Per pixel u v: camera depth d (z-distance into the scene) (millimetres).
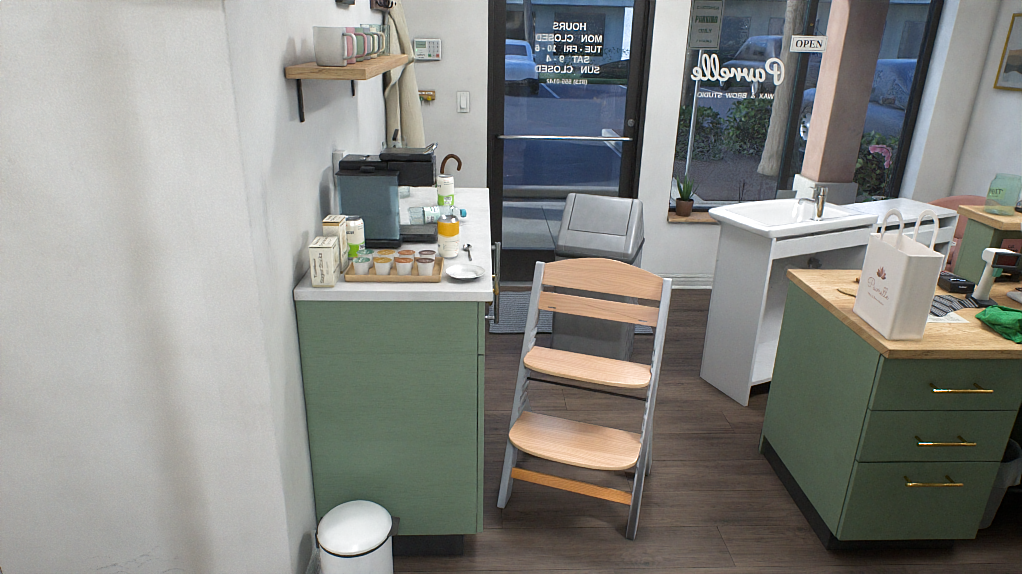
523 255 4280
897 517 2023
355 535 1745
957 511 2025
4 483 1612
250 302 1473
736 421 2837
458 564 2042
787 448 2388
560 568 2036
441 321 1782
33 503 1636
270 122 1536
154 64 1290
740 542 2159
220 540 1700
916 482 1979
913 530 2044
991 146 3847
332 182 2179
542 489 2386
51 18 1253
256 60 1438
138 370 1520
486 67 3794
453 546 2065
